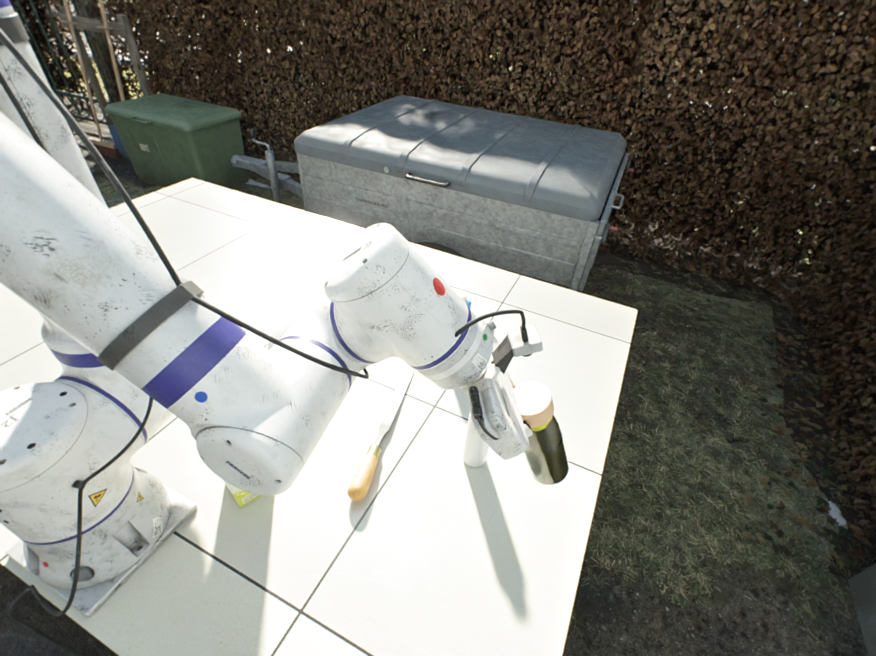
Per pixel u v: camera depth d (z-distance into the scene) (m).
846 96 2.279
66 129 0.512
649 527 1.569
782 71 2.176
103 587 0.678
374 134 1.973
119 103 3.210
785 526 1.597
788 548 1.543
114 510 0.659
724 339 2.439
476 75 2.727
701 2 2.145
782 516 1.626
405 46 2.845
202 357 0.374
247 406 0.391
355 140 1.929
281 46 3.135
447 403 1.025
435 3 2.647
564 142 2.048
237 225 1.618
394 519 0.804
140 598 0.682
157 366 0.362
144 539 0.719
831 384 2.068
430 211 1.933
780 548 1.541
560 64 2.554
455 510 0.825
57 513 0.589
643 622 1.335
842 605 1.409
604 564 1.460
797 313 2.577
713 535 1.562
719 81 2.296
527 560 0.763
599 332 1.268
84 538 0.638
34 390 0.604
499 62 2.768
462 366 0.493
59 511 0.589
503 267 1.947
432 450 0.924
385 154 1.866
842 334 2.091
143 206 1.686
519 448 0.511
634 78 2.428
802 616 1.377
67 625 1.236
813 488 1.737
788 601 1.408
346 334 0.476
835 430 1.891
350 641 0.656
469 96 2.811
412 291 0.433
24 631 1.219
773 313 2.667
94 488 0.616
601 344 1.227
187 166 3.215
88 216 0.345
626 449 1.824
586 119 2.649
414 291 0.434
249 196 1.814
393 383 1.063
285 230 1.612
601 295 2.698
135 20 3.575
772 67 2.203
